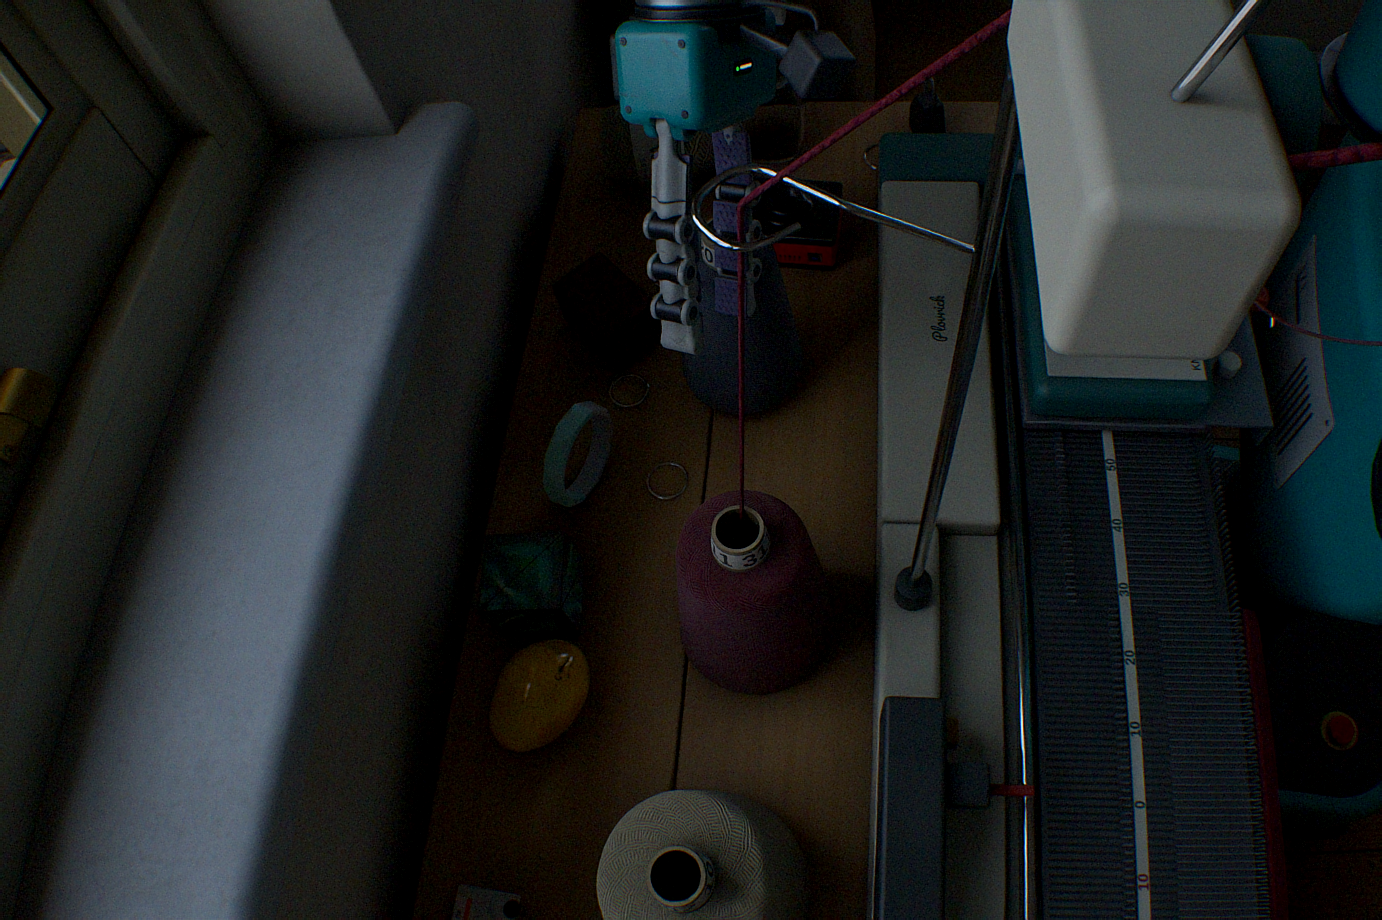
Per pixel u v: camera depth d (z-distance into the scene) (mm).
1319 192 692
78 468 444
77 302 466
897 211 717
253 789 408
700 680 646
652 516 707
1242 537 847
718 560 519
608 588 685
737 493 544
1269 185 106
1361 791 971
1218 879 494
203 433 505
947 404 371
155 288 496
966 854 519
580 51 1000
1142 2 124
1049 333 135
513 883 596
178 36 499
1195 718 537
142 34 470
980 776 486
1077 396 592
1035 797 536
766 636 545
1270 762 518
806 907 544
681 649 657
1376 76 580
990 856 517
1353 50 600
